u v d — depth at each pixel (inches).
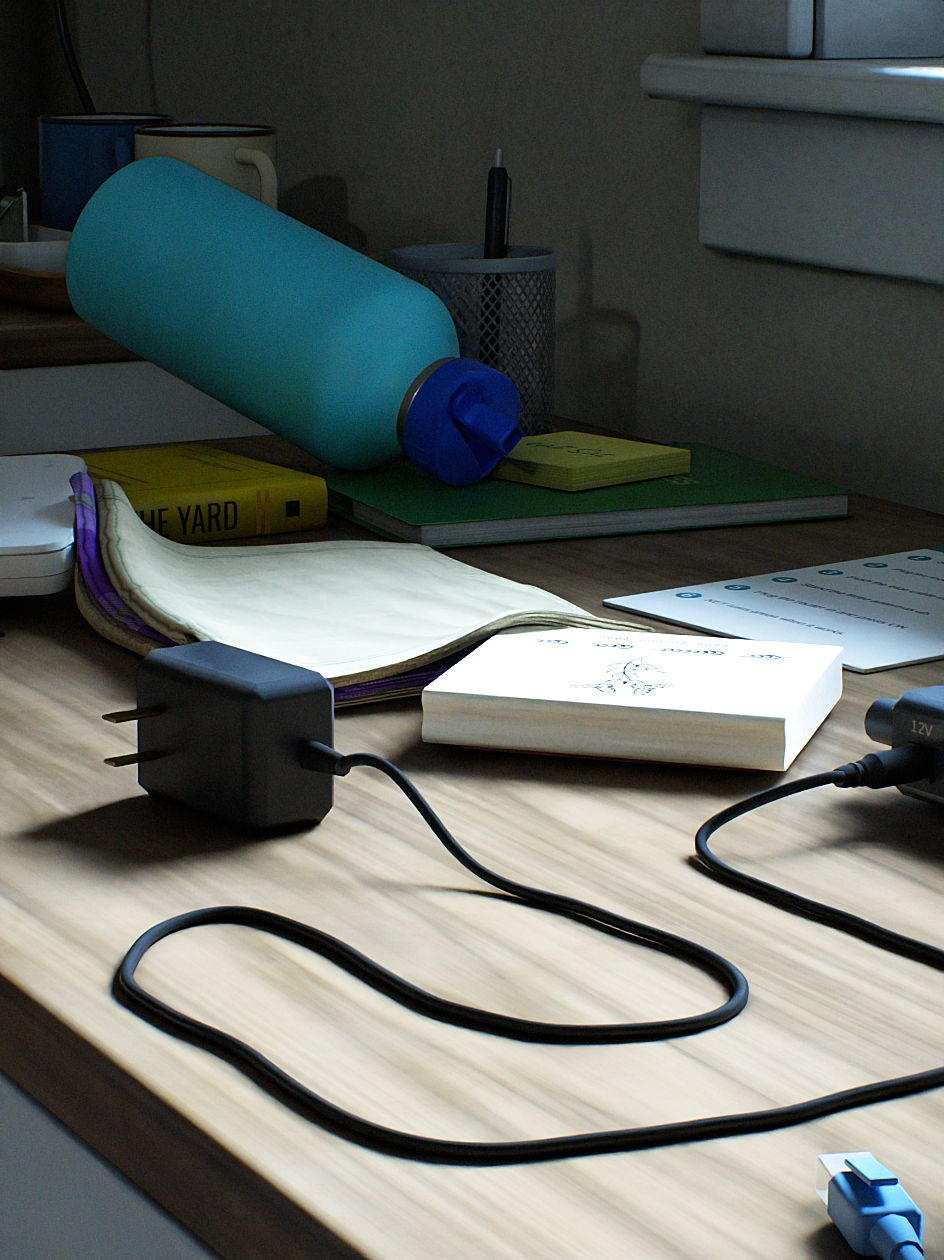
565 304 65.52
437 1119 25.88
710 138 59.17
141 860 33.11
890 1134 25.63
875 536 51.57
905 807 35.36
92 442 64.62
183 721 34.49
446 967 29.72
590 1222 23.82
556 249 65.61
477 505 51.50
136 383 64.86
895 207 54.42
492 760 37.26
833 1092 26.56
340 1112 25.69
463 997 28.88
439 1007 28.38
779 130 57.20
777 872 32.85
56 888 32.11
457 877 32.59
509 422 51.89
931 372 54.97
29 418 63.81
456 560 47.27
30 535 44.61
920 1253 22.62
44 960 29.84
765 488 53.31
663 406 62.64
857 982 29.38
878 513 53.66
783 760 36.18
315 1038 27.77
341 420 53.02
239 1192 25.01
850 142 55.36
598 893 32.08
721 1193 24.40
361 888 32.18
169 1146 26.19
